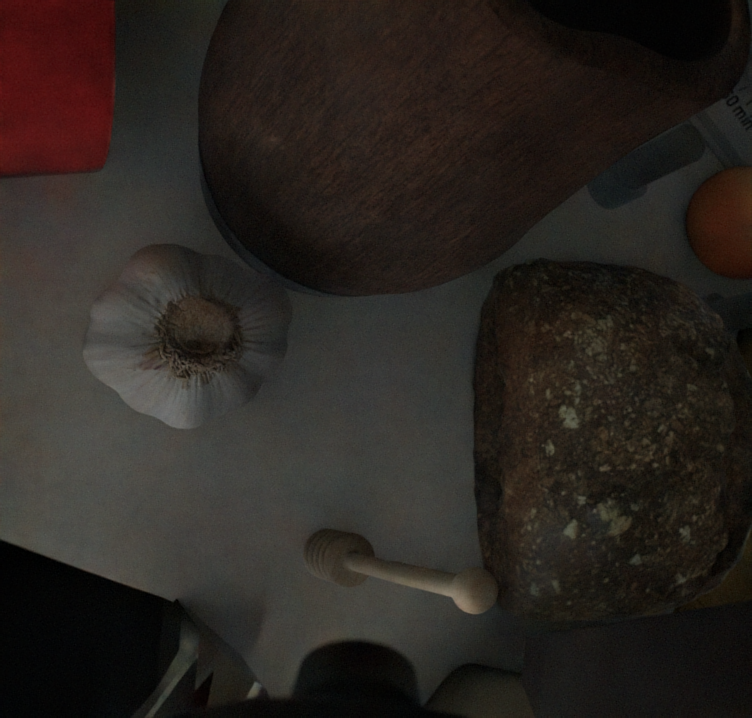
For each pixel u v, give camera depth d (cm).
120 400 23.6
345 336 28.1
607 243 36.3
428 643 27.5
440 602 28.1
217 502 24.6
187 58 26.7
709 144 42.2
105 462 23.0
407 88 13.7
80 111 17.6
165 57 26.3
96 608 9.8
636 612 26.3
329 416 27.2
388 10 12.8
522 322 26.9
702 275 39.9
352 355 28.1
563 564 24.8
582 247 35.3
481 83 12.2
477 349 29.7
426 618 27.7
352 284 22.1
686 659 8.0
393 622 27.0
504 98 12.5
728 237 35.5
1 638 7.6
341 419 27.4
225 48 18.2
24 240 22.8
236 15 17.9
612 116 13.2
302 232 19.6
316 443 26.7
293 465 26.1
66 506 22.1
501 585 27.0
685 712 7.8
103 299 17.7
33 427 22.1
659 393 24.6
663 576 25.1
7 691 7.7
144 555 23.1
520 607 26.3
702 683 7.6
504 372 27.0
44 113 17.1
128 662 10.9
